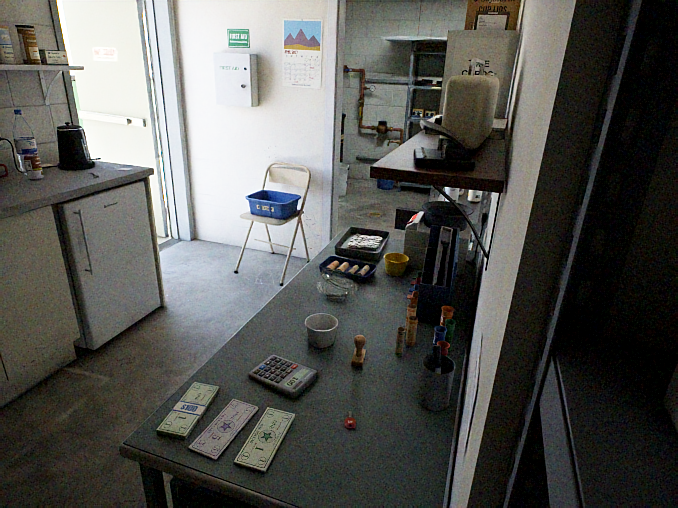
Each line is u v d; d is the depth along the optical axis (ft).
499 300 1.482
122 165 8.302
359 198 17.671
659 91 0.834
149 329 8.579
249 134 11.261
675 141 0.867
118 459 5.781
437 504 2.610
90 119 12.829
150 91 11.403
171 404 3.284
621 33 0.801
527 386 1.160
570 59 0.877
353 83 19.271
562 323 1.052
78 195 6.792
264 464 2.795
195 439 2.990
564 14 0.999
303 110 10.558
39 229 6.419
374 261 5.844
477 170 2.583
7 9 7.240
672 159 0.879
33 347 6.633
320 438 3.038
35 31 7.722
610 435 0.747
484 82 2.824
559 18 1.095
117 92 11.891
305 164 11.036
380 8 17.864
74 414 6.476
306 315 4.521
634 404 0.821
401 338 3.857
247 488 2.664
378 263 5.789
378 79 18.736
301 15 9.799
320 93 10.275
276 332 4.215
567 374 0.895
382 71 18.693
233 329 8.688
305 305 4.708
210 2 10.385
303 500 2.601
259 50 10.399
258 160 11.438
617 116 0.870
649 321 1.001
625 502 0.631
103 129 12.682
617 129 0.877
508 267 1.346
